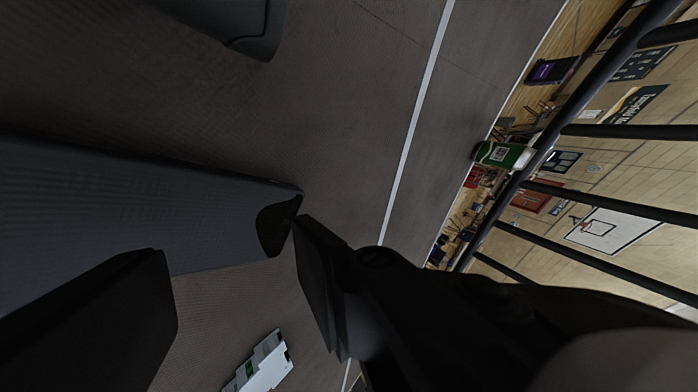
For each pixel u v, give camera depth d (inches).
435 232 26.92
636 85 293.18
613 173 317.04
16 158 2.48
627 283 339.12
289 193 5.13
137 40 2.95
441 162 14.97
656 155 295.03
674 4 15.10
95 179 2.83
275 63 4.12
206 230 4.06
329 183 6.94
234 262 4.89
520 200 399.79
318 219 7.41
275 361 8.54
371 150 7.86
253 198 4.46
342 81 5.45
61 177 2.68
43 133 2.69
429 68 8.13
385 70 6.44
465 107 13.17
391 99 7.32
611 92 304.35
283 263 7.11
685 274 308.64
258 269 6.37
